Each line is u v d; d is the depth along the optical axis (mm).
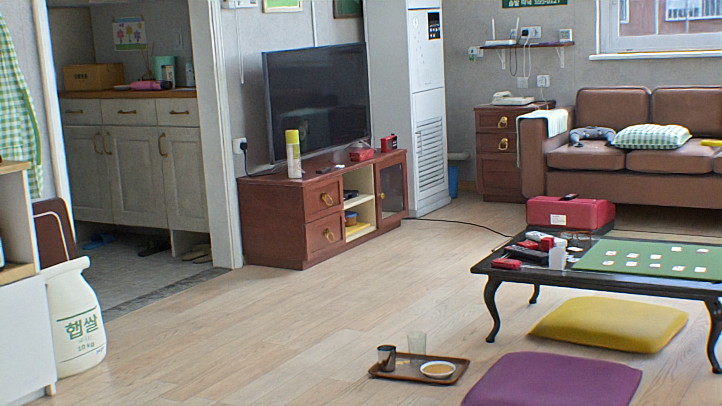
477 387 2902
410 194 5511
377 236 5125
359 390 3035
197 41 4434
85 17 5361
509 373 2960
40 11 3517
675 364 3101
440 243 4896
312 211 4485
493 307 3368
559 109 5406
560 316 3484
